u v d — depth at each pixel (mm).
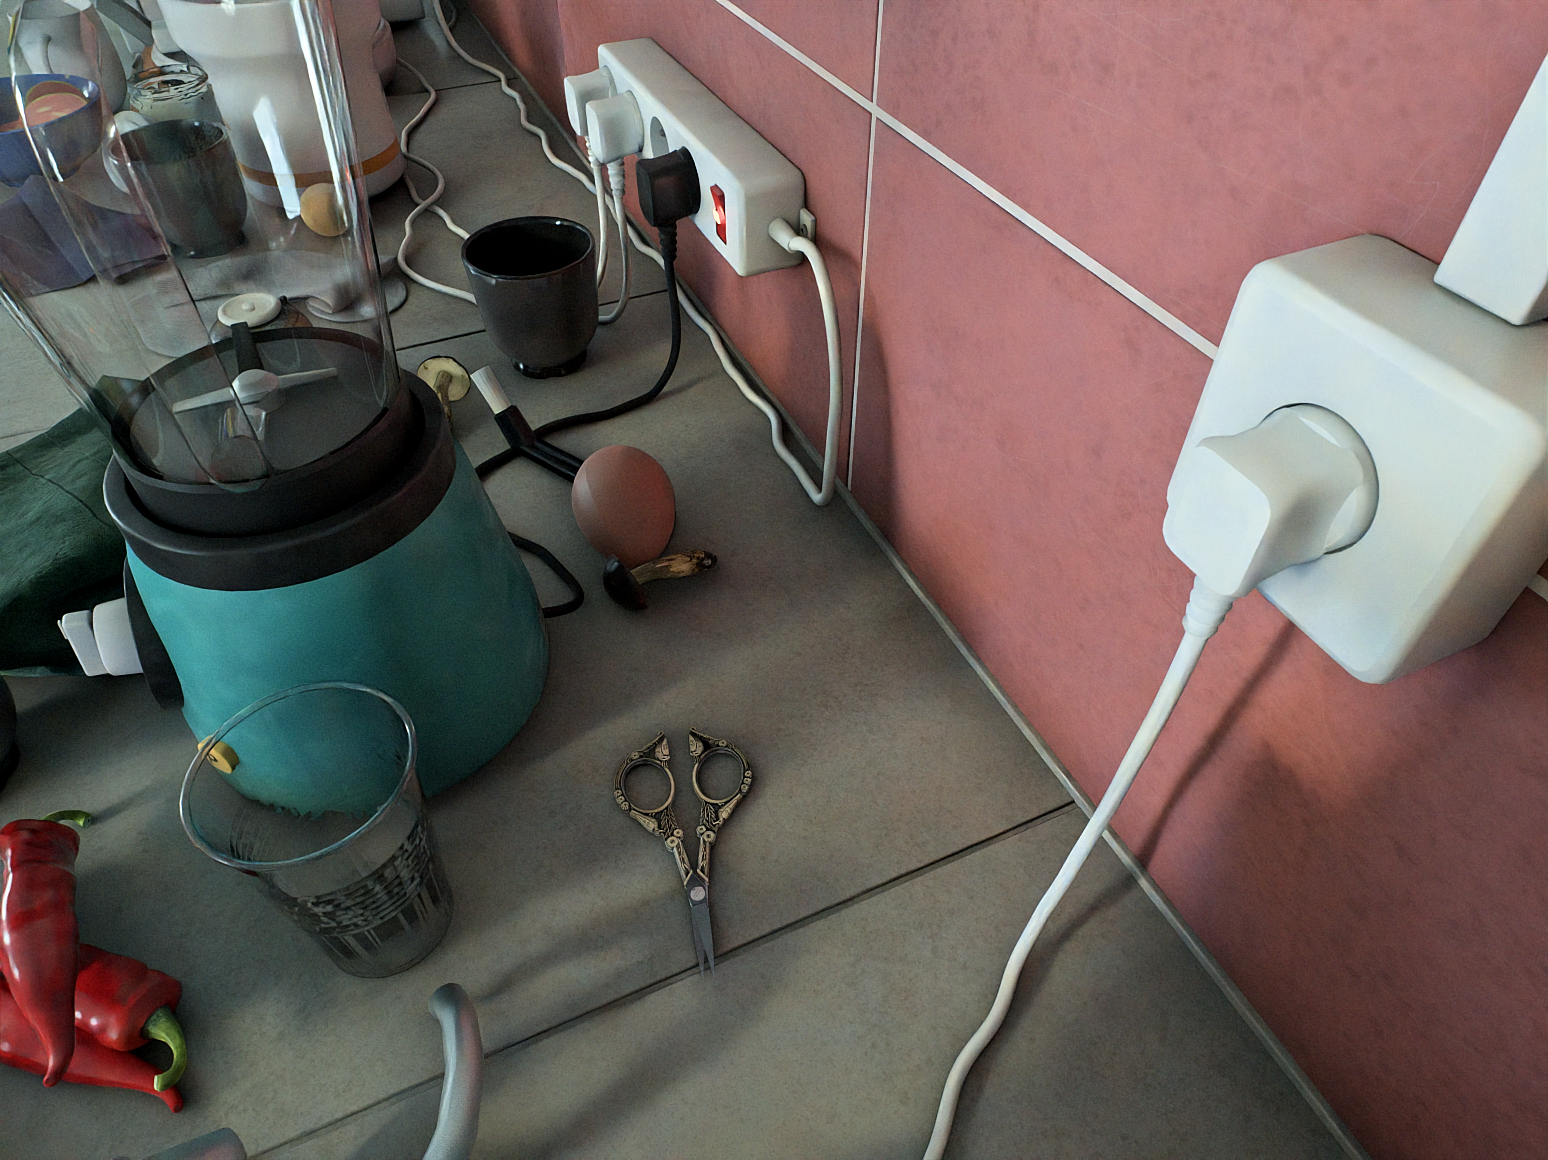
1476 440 205
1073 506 410
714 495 629
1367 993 337
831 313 523
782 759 489
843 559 588
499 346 697
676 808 469
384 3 1245
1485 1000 294
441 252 858
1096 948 421
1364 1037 345
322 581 379
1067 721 465
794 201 554
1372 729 302
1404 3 231
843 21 463
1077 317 372
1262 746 349
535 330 675
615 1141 369
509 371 729
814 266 523
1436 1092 322
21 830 416
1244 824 370
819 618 555
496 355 744
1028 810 468
